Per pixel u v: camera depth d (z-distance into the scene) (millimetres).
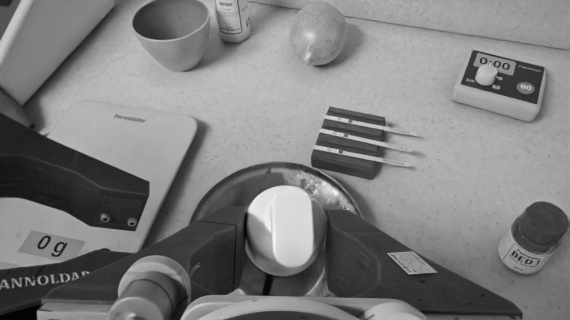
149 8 633
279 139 565
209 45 682
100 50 682
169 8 648
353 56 657
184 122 562
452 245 471
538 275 449
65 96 623
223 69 648
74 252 457
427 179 522
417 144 554
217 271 163
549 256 420
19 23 574
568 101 591
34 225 478
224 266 167
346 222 176
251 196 501
